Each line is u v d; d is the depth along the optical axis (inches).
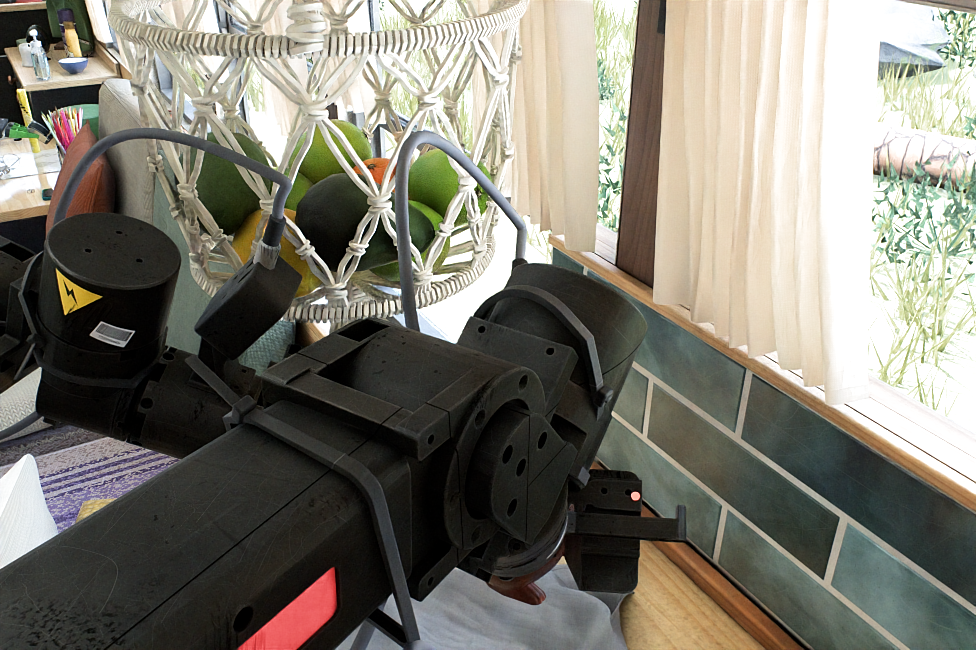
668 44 24.12
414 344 11.00
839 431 24.83
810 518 26.65
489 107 21.16
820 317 22.68
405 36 18.42
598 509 17.47
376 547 9.24
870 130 20.58
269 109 62.00
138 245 17.37
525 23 30.30
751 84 22.38
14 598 7.27
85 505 50.22
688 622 30.06
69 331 16.75
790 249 23.66
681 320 29.39
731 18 22.10
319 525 8.37
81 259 16.41
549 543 14.10
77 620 7.08
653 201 30.02
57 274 16.19
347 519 8.64
